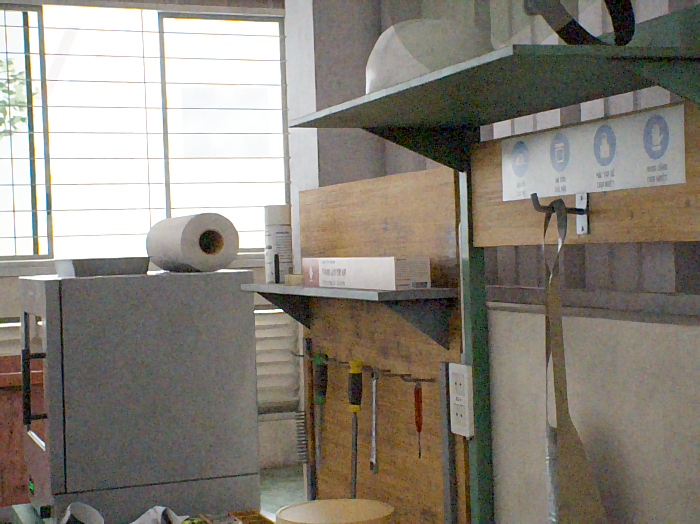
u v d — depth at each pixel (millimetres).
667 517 1753
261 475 8741
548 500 1894
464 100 1816
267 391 9055
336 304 2911
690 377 1690
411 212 2488
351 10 3072
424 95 1738
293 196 3226
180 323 3520
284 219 3036
